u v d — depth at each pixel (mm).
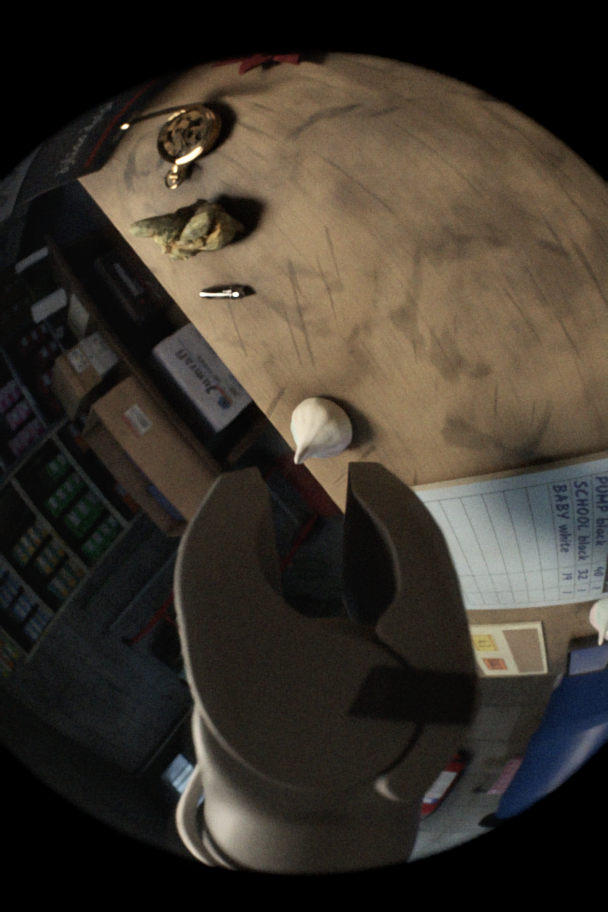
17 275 1721
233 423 1761
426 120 70
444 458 193
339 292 158
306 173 117
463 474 192
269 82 71
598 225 60
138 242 187
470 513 200
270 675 66
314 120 90
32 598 1591
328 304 165
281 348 199
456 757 906
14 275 1678
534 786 181
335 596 2570
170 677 2420
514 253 100
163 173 138
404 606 79
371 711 57
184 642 73
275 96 81
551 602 209
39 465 2120
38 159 60
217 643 73
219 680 65
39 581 1921
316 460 250
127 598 2398
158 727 2153
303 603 2753
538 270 99
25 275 1751
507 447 165
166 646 2305
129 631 2324
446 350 150
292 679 66
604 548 151
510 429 157
